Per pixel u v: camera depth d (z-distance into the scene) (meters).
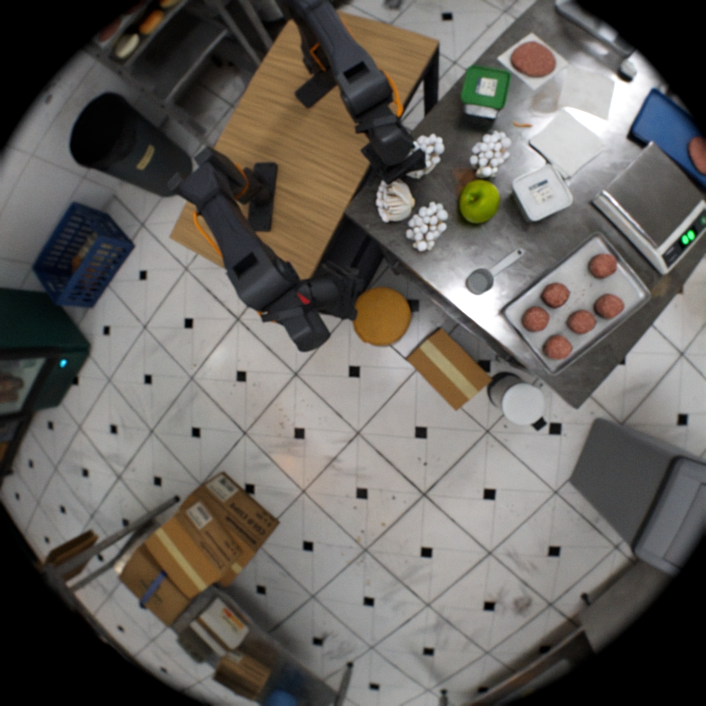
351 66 0.529
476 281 0.815
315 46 0.689
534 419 1.351
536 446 1.605
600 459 1.371
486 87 0.755
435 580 1.696
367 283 1.622
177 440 1.983
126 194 2.060
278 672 1.605
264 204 0.945
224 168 0.548
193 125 1.626
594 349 0.768
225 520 1.620
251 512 1.782
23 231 1.727
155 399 2.012
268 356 1.868
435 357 1.424
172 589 1.618
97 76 1.477
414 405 1.717
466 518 1.668
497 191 0.736
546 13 0.773
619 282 0.752
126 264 2.055
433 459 1.700
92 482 2.127
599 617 1.301
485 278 0.813
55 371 1.921
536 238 0.792
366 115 0.591
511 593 1.620
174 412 1.985
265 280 0.478
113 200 2.081
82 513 2.155
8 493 2.351
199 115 1.958
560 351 0.738
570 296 0.775
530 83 0.788
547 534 1.590
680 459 0.935
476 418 1.660
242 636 1.569
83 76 1.414
